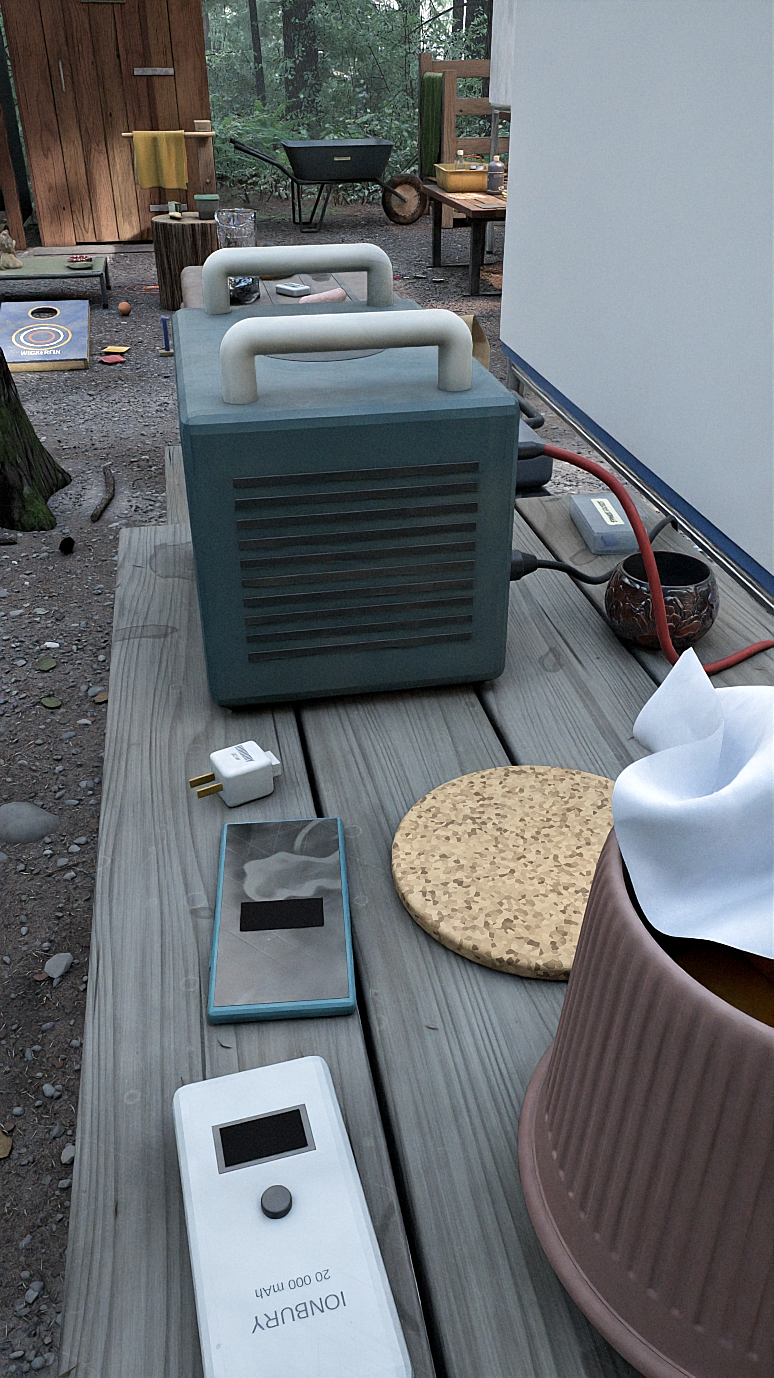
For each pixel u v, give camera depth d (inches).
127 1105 19.19
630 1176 13.94
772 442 46.09
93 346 202.15
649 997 12.85
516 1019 20.78
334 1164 17.02
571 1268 15.31
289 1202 16.31
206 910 23.48
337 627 29.04
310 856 24.38
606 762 28.23
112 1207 17.53
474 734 29.44
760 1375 13.57
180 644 34.07
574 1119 15.13
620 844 14.16
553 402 76.82
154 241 224.30
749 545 48.85
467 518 28.15
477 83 556.95
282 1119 17.70
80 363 186.33
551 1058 16.89
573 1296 15.14
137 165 232.67
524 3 72.92
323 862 24.20
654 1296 14.16
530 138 74.09
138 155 231.60
